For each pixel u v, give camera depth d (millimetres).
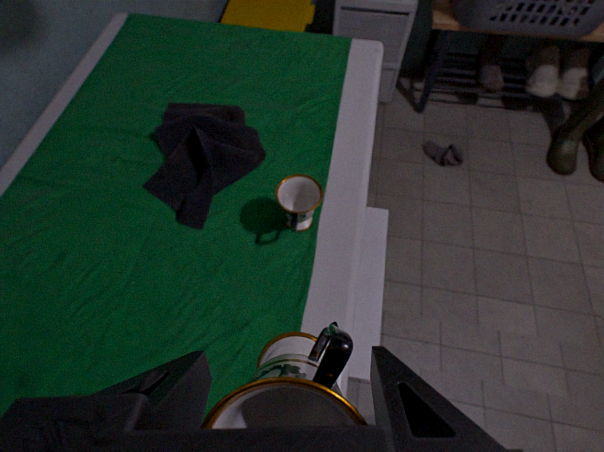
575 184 1553
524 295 1316
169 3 1125
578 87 1536
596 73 1771
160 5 1078
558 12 1286
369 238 499
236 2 1492
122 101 608
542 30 1310
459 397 1154
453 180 1570
